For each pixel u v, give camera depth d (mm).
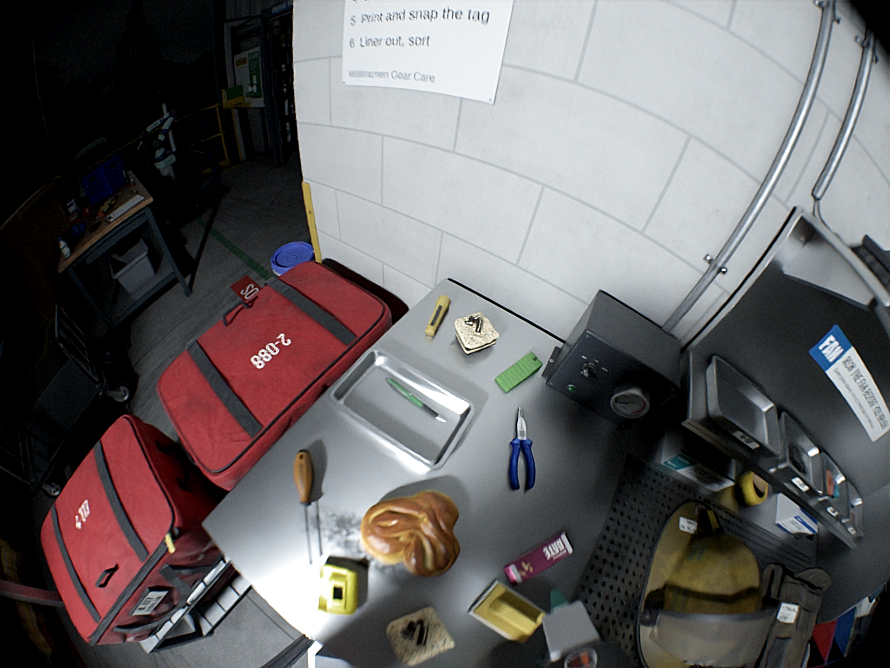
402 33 391
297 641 532
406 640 253
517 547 389
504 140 473
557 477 471
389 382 545
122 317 1256
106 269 1491
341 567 339
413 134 561
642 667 213
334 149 705
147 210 1147
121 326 1444
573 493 452
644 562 361
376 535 345
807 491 236
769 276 281
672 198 364
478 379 585
